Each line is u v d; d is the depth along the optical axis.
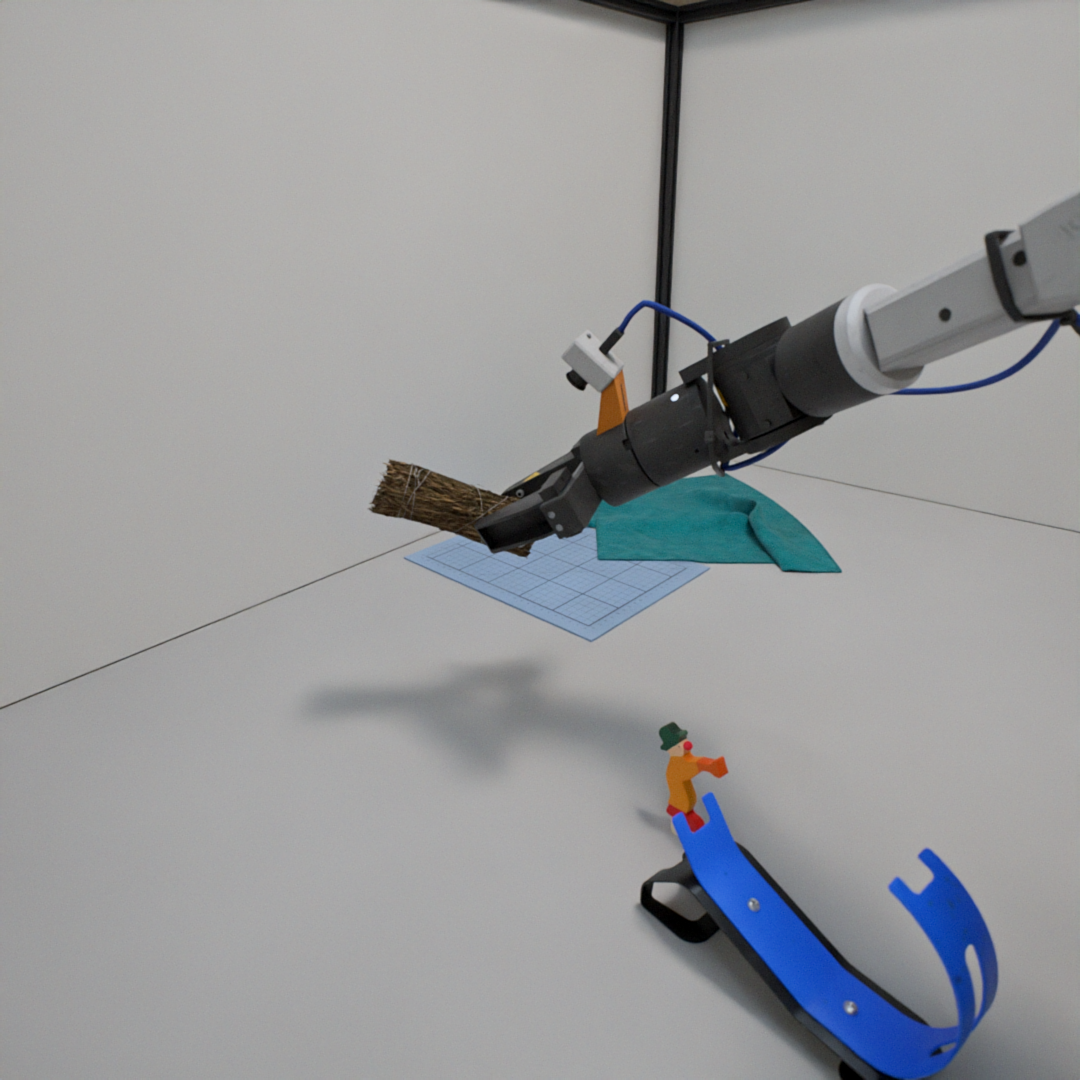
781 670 0.705
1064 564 0.898
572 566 0.911
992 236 0.319
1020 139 0.898
